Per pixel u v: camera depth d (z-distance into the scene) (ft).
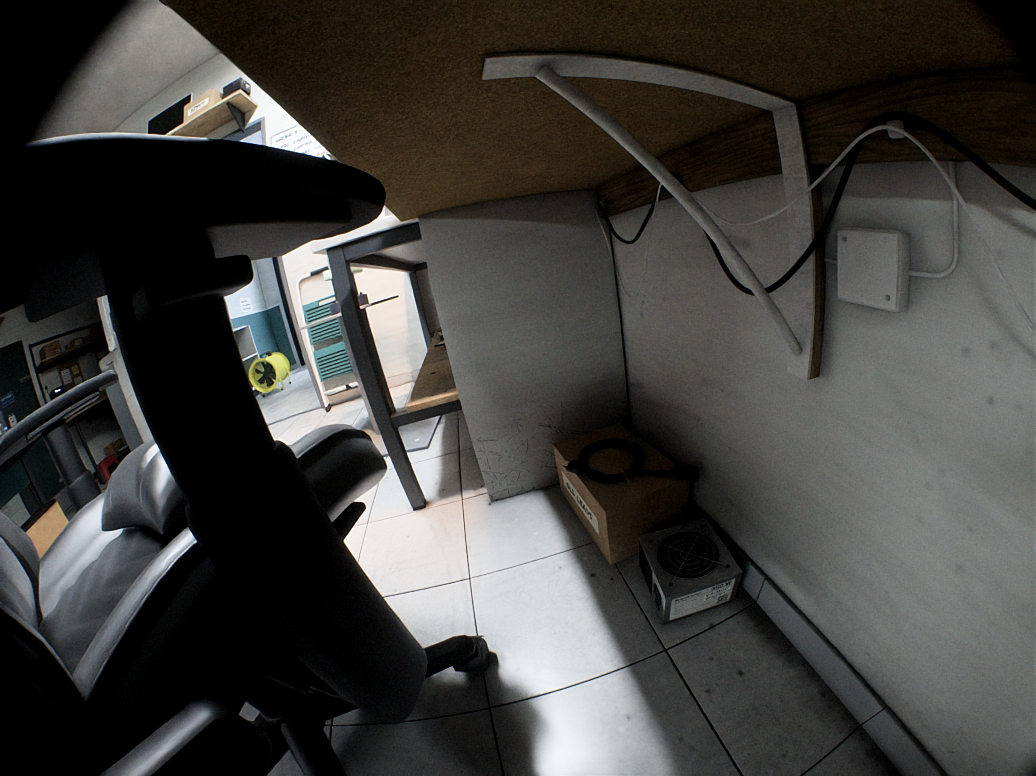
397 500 3.236
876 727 0.735
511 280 2.372
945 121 0.274
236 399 0.346
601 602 1.952
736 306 1.451
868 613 0.934
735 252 0.839
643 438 2.939
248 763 0.266
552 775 1.045
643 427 2.883
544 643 1.742
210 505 0.286
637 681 1.445
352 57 0.343
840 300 0.908
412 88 0.534
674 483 2.120
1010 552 0.377
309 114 0.468
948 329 0.549
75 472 0.600
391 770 1.029
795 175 0.799
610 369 2.858
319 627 0.407
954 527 0.589
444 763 1.099
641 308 2.360
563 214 2.275
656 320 2.212
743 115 0.840
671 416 2.368
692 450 2.197
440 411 2.789
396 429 2.792
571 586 2.101
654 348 2.349
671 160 1.377
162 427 0.236
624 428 2.859
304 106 0.428
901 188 0.532
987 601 0.426
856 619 0.996
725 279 1.462
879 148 0.495
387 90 0.507
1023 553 0.332
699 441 2.088
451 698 1.447
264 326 12.519
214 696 0.423
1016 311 0.327
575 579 2.149
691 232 1.573
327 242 1.959
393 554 2.537
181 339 0.253
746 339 1.454
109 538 0.615
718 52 0.471
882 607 0.866
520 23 0.378
